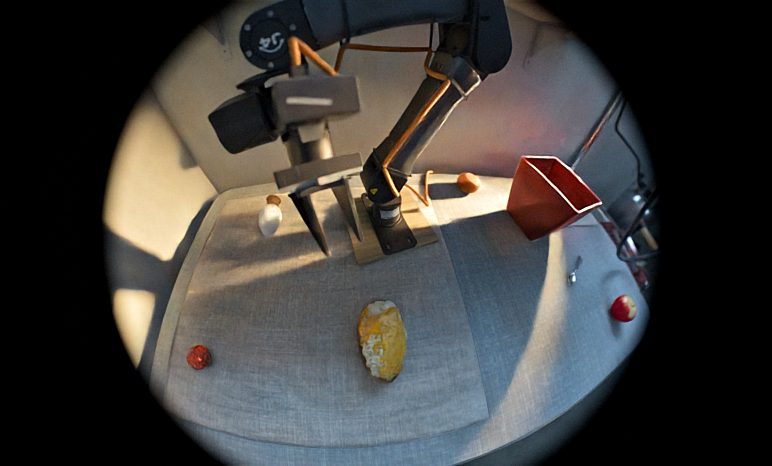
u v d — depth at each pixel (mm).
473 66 172
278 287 325
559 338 271
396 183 306
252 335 267
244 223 413
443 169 610
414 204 454
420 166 593
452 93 200
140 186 248
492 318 306
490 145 532
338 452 174
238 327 271
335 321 297
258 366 238
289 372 240
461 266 371
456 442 183
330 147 200
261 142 180
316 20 101
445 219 446
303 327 287
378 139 499
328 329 288
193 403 172
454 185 529
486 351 270
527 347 268
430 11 115
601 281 344
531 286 343
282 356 254
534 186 346
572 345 258
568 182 373
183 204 395
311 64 311
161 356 203
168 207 340
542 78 331
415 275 355
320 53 295
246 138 163
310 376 241
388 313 248
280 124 116
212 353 234
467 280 352
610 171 614
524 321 299
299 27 105
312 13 95
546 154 556
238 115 142
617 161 552
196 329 252
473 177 484
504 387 230
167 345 219
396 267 364
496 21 116
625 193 543
